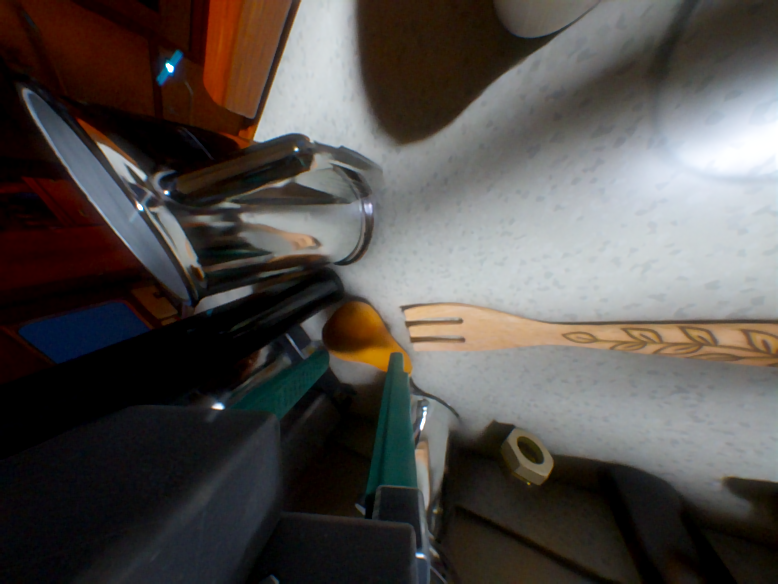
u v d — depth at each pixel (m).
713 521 0.131
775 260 0.071
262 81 0.129
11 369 1.671
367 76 0.104
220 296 0.467
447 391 0.207
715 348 0.081
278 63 0.125
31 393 0.067
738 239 0.072
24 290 1.648
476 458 0.235
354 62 0.104
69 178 0.795
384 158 0.121
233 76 0.119
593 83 0.071
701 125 0.065
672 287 0.087
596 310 0.105
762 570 0.116
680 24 0.059
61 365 0.076
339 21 0.099
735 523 0.125
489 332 0.137
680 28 0.059
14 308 1.763
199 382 0.104
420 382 0.224
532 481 0.157
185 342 0.098
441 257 0.135
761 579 0.114
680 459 0.122
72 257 1.826
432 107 0.097
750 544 0.124
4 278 1.555
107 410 0.076
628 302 0.097
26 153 0.709
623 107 0.071
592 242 0.093
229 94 0.127
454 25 0.081
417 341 0.191
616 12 0.063
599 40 0.067
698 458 0.116
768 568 0.116
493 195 0.103
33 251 1.678
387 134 0.113
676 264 0.083
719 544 0.128
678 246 0.080
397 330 0.198
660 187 0.075
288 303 0.148
